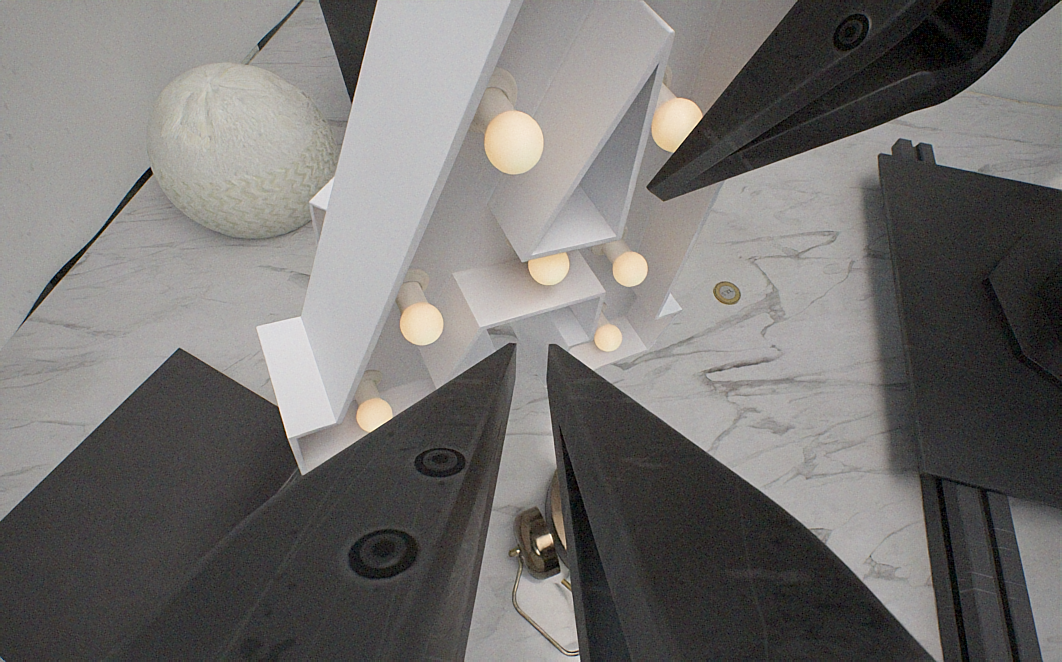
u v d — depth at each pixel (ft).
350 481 0.179
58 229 1.607
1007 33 0.345
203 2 1.953
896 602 1.296
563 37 0.371
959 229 1.734
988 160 2.145
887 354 1.654
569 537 0.267
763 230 1.889
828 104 0.388
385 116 0.372
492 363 0.296
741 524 0.164
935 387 1.432
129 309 1.594
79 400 1.444
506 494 1.377
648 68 0.332
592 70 0.366
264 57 2.234
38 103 1.477
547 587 1.272
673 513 0.170
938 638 1.261
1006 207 1.797
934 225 1.737
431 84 0.318
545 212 0.420
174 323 1.578
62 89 1.534
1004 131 2.245
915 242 1.694
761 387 1.573
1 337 1.501
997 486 1.301
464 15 0.282
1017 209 1.795
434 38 0.309
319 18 2.396
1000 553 1.243
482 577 1.276
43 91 1.484
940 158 2.136
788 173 2.045
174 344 1.543
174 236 1.739
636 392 1.544
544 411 1.499
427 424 0.222
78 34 1.527
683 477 0.189
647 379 1.567
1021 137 2.231
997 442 1.360
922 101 0.381
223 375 1.467
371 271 0.424
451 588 0.236
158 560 1.228
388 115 0.368
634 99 0.373
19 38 1.397
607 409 0.242
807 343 1.659
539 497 1.378
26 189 1.488
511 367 0.316
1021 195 1.831
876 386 1.595
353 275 0.457
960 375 1.455
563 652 1.121
